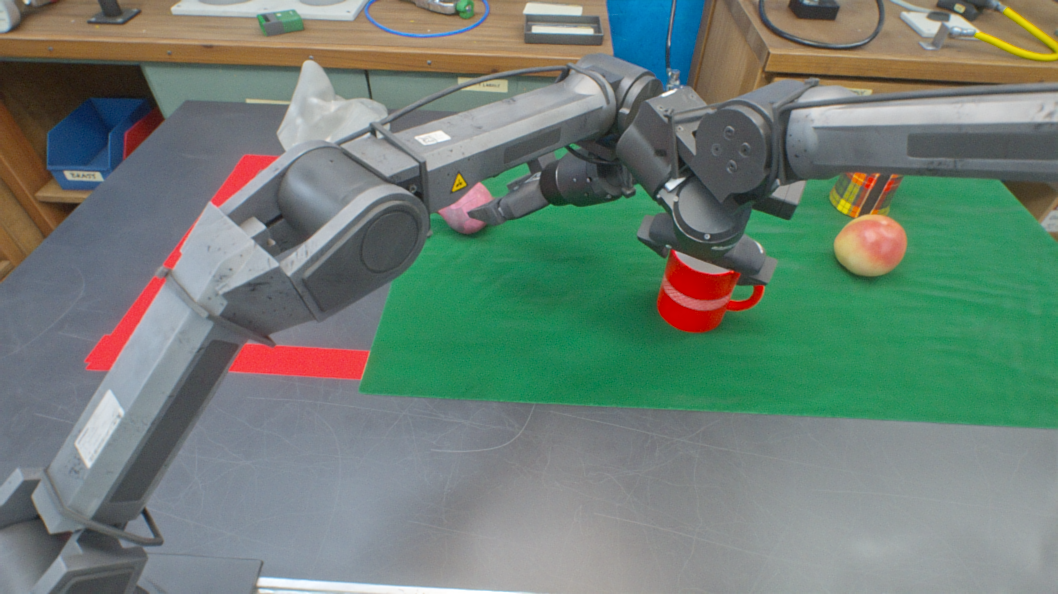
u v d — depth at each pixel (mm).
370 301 697
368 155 344
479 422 581
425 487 531
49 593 281
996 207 872
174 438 311
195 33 1074
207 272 290
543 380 619
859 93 1143
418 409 590
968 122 261
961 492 540
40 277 711
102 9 1097
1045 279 758
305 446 557
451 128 383
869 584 479
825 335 676
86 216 799
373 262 330
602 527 508
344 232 305
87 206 816
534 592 469
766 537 506
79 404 583
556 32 1105
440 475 539
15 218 1365
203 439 559
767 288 731
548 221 817
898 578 483
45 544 320
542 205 607
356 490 527
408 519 509
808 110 326
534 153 423
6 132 1288
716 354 651
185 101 1043
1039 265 778
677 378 626
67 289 698
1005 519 522
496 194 860
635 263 758
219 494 520
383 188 319
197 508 510
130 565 312
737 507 525
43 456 541
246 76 1102
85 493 293
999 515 525
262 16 1086
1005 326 694
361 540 495
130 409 291
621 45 1679
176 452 319
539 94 444
